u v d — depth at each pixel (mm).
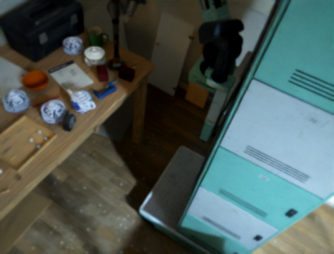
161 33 2273
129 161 2103
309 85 624
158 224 1718
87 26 2095
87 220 1817
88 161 2063
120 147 2164
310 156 762
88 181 1972
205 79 1183
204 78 1185
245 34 1941
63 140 1261
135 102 1833
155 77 2527
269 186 938
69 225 1786
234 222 1231
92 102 1310
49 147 1233
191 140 2282
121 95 1458
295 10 535
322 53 564
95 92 1417
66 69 1517
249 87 707
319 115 663
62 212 1827
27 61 1520
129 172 2050
